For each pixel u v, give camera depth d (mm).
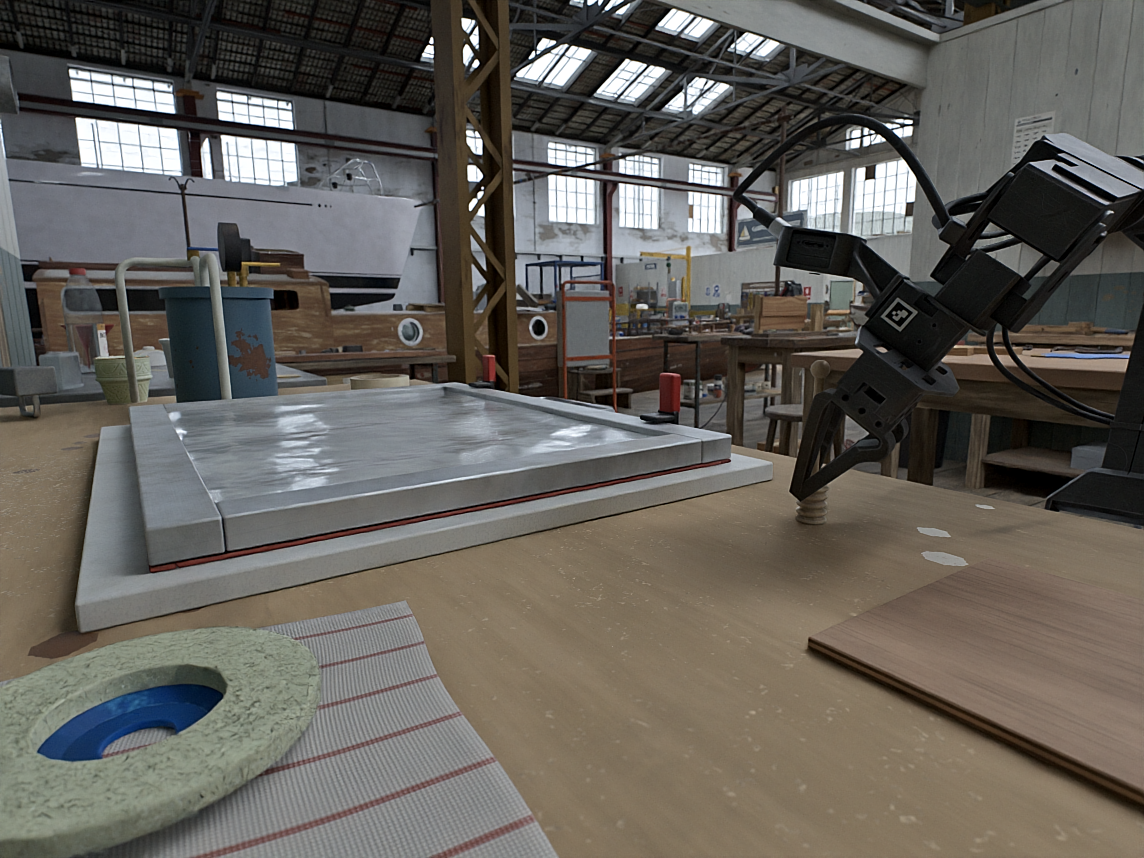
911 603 316
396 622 314
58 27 14670
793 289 5931
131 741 229
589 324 5027
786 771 211
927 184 378
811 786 204
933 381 388
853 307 13907
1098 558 385
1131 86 3535
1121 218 372
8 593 355
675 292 15136
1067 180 348
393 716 241
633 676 267
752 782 206
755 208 443
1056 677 251
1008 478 4039
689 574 369
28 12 14165
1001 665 260
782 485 553
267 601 341
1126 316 3659
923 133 4447
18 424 921
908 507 488
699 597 339
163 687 249
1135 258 3599
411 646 291
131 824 175
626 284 24372
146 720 235
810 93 23361
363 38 16725
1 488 575
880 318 403
